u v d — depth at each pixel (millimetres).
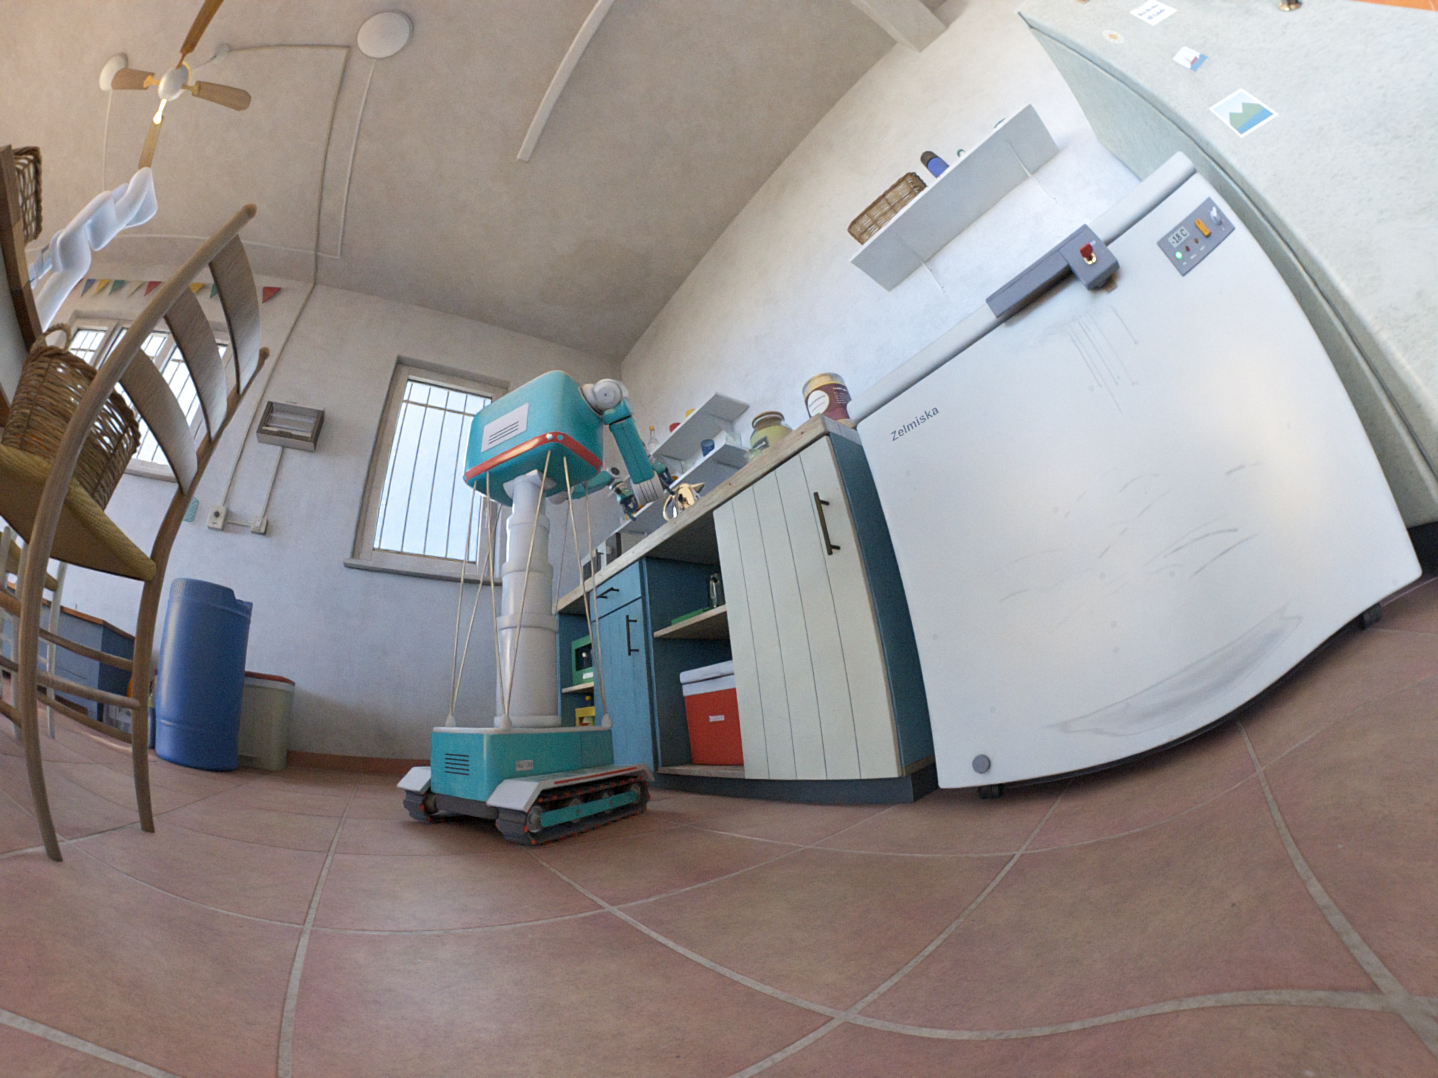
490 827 928
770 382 2098
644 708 1569
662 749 1483
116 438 414
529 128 1887
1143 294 397
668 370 2985
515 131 1930
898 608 934
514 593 1199
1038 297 595
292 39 1037
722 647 1779
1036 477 595
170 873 265
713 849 699
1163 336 376
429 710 2049
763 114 1892
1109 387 479
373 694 1945
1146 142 339
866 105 1599
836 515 1001
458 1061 149
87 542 366
